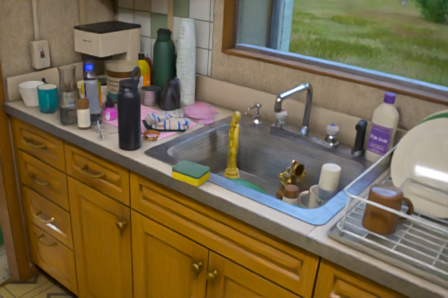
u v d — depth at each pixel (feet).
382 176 4.634
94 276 6.326
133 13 7.044
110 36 6.352
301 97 5.642
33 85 6.347
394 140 4.939
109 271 6.017
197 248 4.716
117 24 6.687
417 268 3.299
